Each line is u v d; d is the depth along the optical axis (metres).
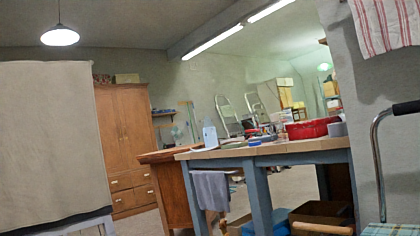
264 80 6.484
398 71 0.561
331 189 1.594
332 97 6.226
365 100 0.639
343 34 0.660
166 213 2.318
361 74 0.638
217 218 2.784
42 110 0.828
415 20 0.454
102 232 2.813
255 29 4.520
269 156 1.113
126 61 4.294
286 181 3.926
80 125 0.904
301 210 1.571
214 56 5.560
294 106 6.160
